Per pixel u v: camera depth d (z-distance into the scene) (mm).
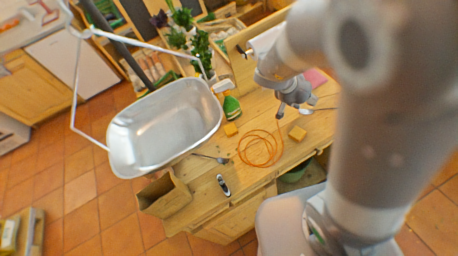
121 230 1721
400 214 235
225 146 914
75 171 2168
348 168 210
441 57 88
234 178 826
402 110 119
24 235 1733
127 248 1632
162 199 699
